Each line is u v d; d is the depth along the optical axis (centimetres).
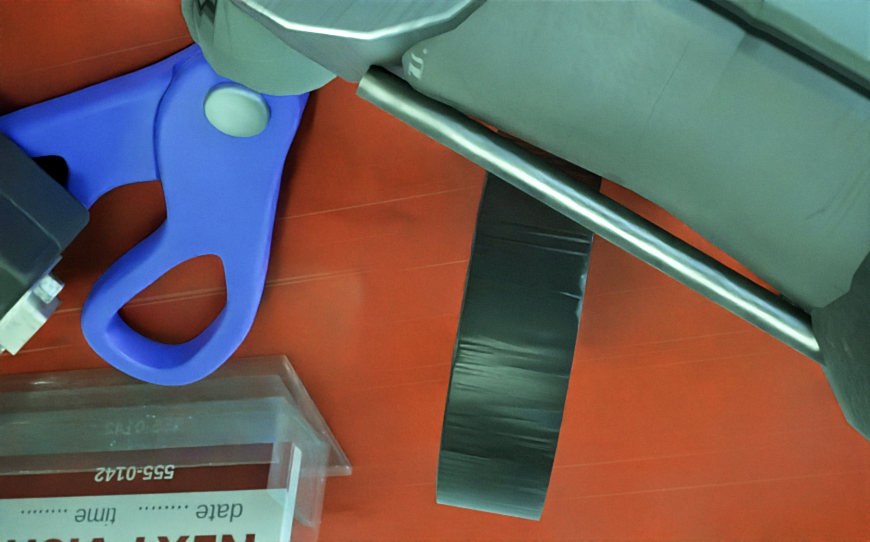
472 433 25.9
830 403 35.2
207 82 29.1
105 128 30.7
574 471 38.7
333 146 31.5
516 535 41.3
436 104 8.4
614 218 8.3
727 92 7.6
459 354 25.4
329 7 7.5
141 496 38.8
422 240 33.2
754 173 7.7
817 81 7.4
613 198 31.4
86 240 34.9
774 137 7.6
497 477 26.5
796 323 8.2
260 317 36.0
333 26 7.5
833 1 7.3
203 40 14.4
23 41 30.6
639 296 33.5
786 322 8.2
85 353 38.1
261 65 14.1
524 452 26.0
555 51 7.7
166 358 36.6
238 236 32.2
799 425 36.0
